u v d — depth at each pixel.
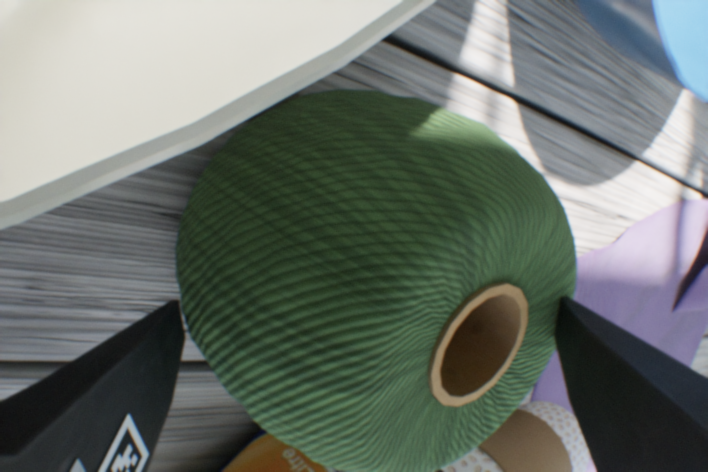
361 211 0.095
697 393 0.082
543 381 0.289
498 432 0.221
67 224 0.126
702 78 0.186
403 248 0.092
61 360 0.137
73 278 0.131
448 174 0.098
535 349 0.124
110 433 0.095
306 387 0.096
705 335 0.463
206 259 0.111
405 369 0.099
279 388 0.100
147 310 0.145
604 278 0.288
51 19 0.060
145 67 0.051
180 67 0.050
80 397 0.086
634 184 0.275
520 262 0.109
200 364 0.165
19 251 0.121
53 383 0.090
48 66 0.052
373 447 0.101
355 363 0.093
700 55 0.198
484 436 0.124
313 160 0.103
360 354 0.092
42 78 0.051
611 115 0.241
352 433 0.098
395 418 0.102
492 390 0.121
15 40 0.057
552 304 0.121
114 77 0.050
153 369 0.110
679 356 0.420
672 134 0.283
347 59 0.051
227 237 0.106
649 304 0.341
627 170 0.266
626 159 0.263
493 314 0.122
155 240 0.140
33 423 0.079
